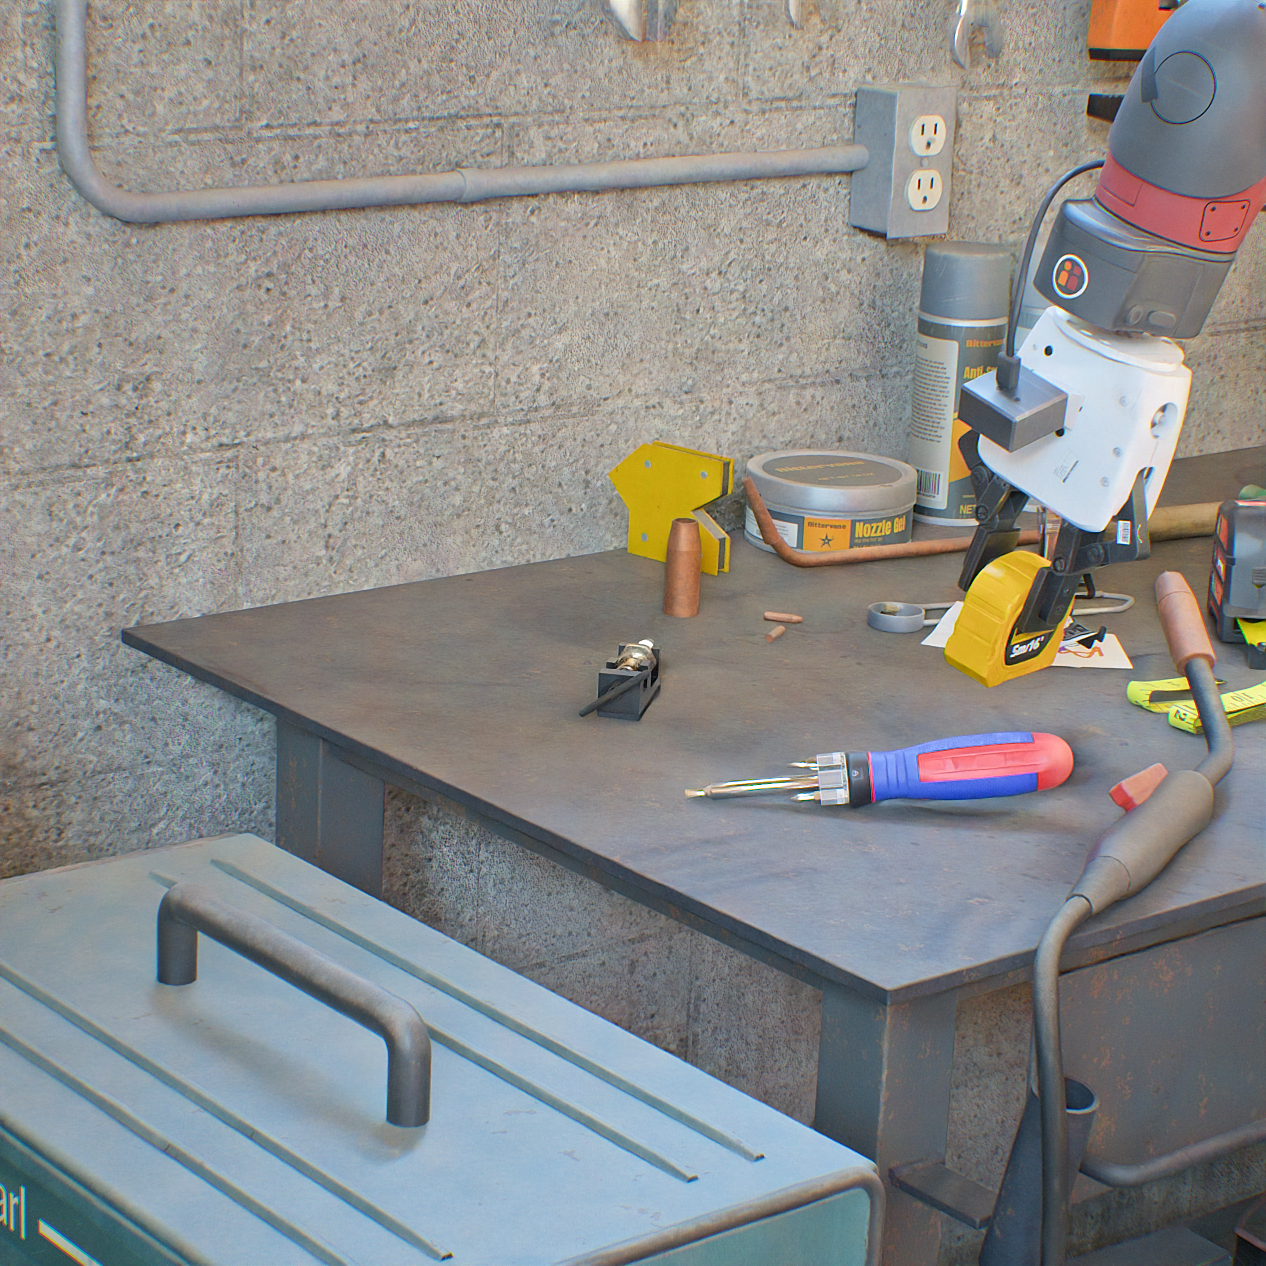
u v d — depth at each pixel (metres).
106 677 2.085
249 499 2.121
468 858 2.314
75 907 1.558
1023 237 2.513
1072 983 1.736
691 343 2.327
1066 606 1.844
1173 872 1.709
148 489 2.070
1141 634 2.145
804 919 1.620
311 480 2.147
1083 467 1.794
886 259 2.428
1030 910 1.646
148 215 1.998
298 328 2.111
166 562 2.092
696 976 2.490
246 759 2.170
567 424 2.272
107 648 2.080
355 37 2.084
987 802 1.804
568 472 2.284
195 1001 1.455
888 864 1.701
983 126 2.456
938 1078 1.684
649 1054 1.422
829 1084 1.691
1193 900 1.671
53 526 2.033
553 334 2.246
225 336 2.077
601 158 2.234
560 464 2.277
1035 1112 1.587
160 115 2.008
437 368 2.190
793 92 2.328
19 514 2.015
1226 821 1.792
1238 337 2.703
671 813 1.763
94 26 1.964
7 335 1.979
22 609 2.033
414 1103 1.337
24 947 1.506
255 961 1.409
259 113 2.053
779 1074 2.573
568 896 2.385
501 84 2.166
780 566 2.270
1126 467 1.781
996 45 2.368
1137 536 1.794
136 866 1.614
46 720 2.065
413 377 2.179
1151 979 1.778
